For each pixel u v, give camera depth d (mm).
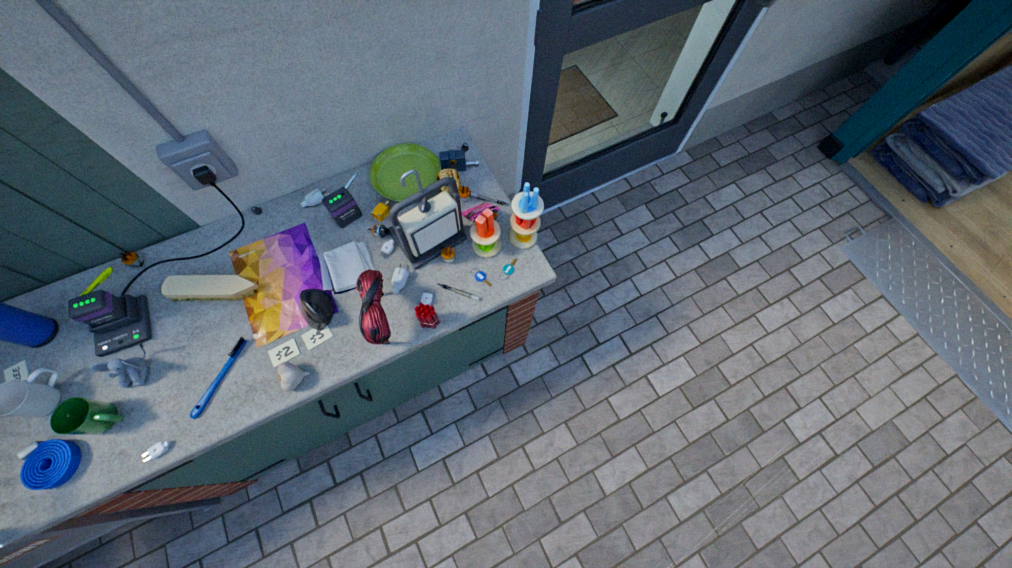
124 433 955
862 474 1692
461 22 1024
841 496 1658
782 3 1596
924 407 1799
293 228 1170
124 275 1106
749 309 1960
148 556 1535
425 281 1117
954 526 1625
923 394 1821
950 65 1728
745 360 1865
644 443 1720
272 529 1574
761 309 1962
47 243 1006
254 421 972
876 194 2203
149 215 1073
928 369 1866
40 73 728
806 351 1885
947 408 1801
